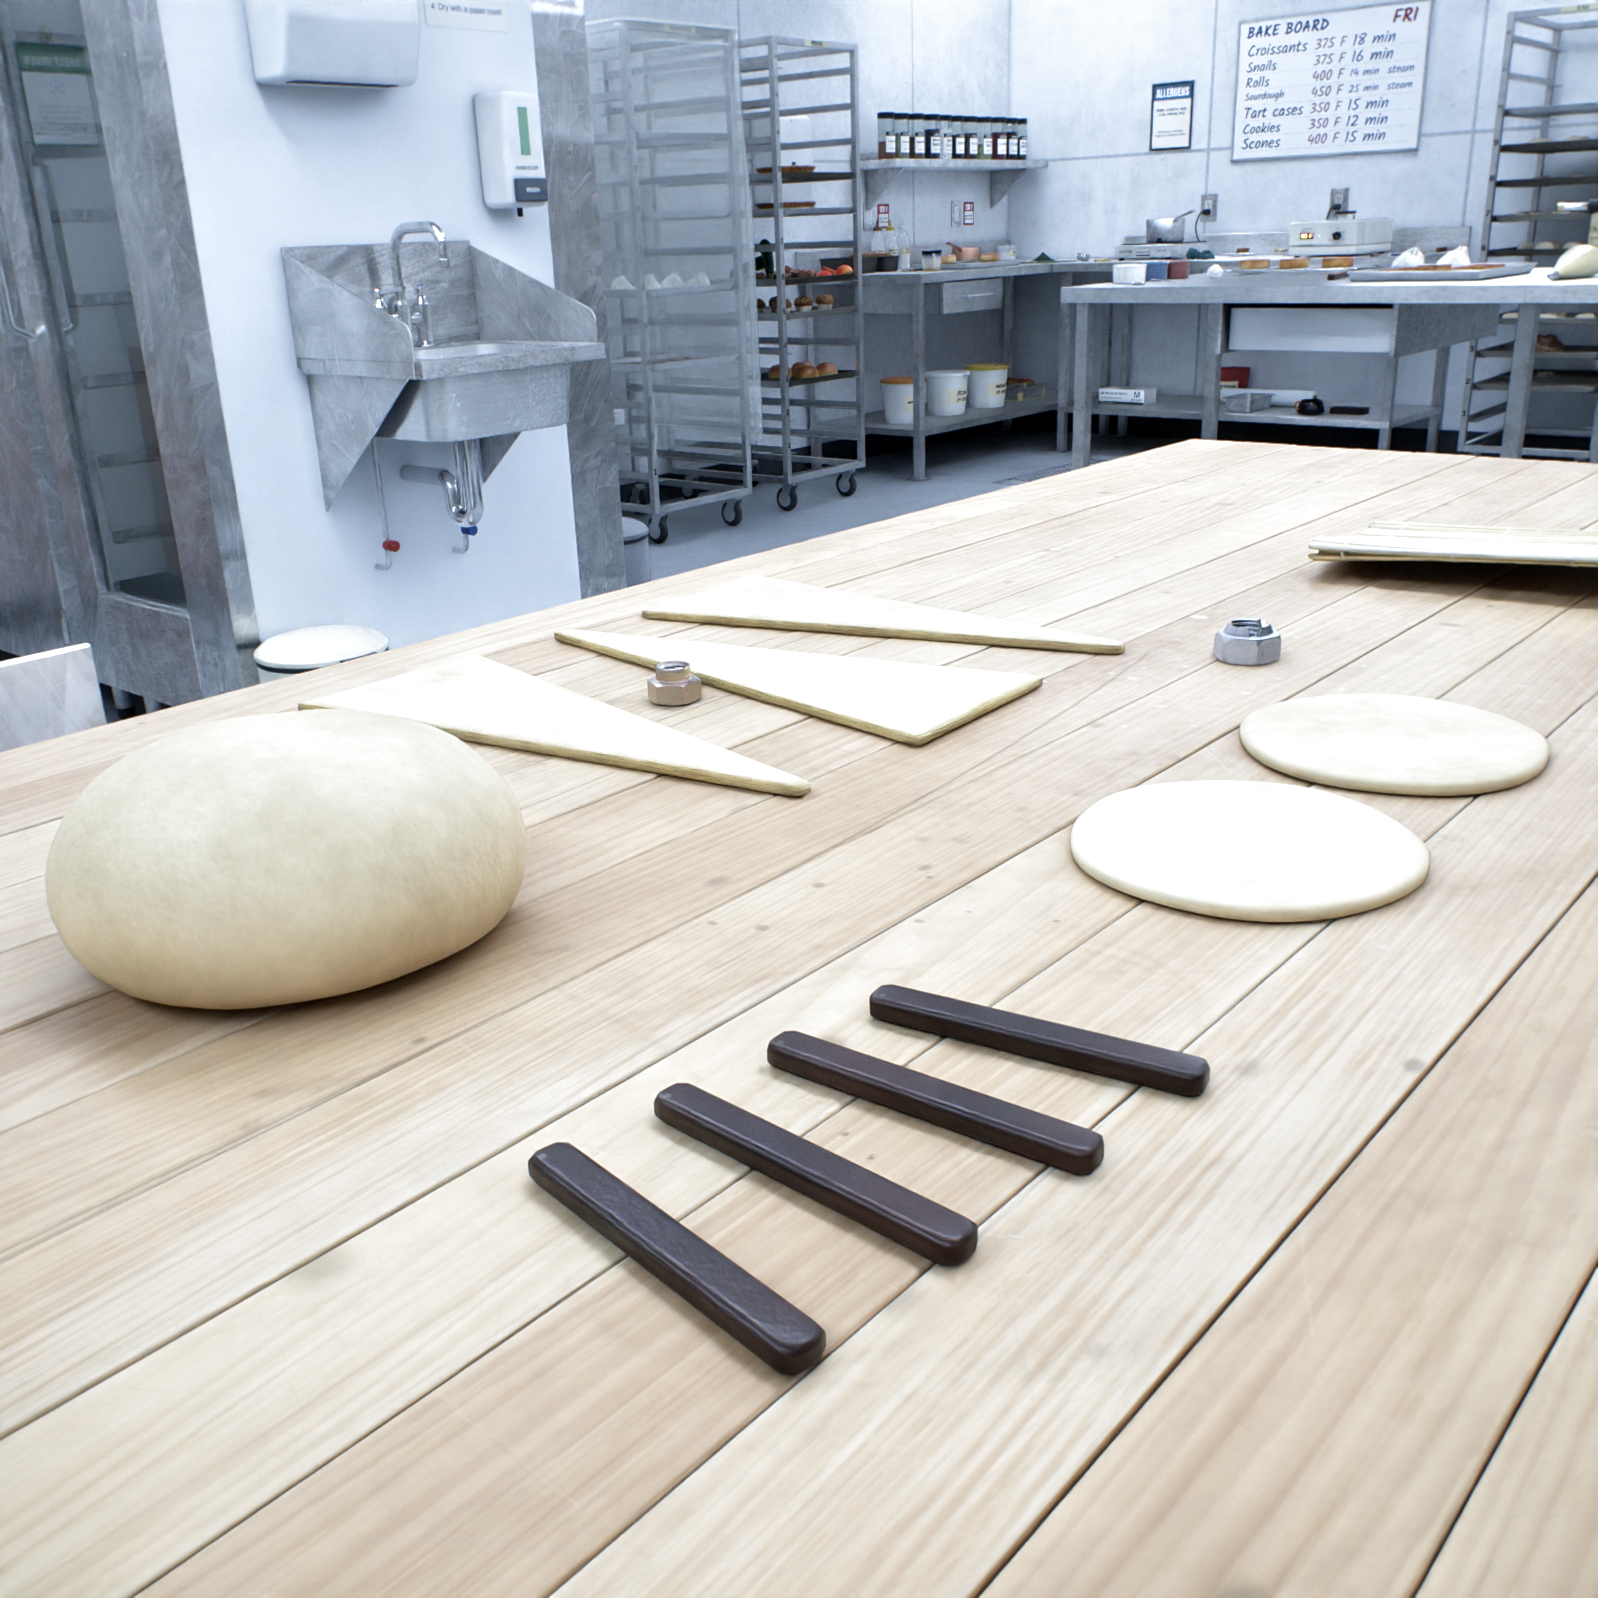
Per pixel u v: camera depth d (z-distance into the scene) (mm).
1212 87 7160
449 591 3314
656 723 566
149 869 356
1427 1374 244
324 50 2722
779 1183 299
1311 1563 211
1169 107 7315
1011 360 8224
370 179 2970
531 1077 340
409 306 3017
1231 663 630
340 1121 326
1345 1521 217
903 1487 226
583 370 3491
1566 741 525
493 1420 242
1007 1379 246
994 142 7557
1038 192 7896
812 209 5880
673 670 600
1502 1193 288
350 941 362
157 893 354
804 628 707
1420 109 6595
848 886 432
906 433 6788
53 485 3458
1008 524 939
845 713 570
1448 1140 305
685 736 550
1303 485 1033
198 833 359
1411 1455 228
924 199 7496
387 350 2729
